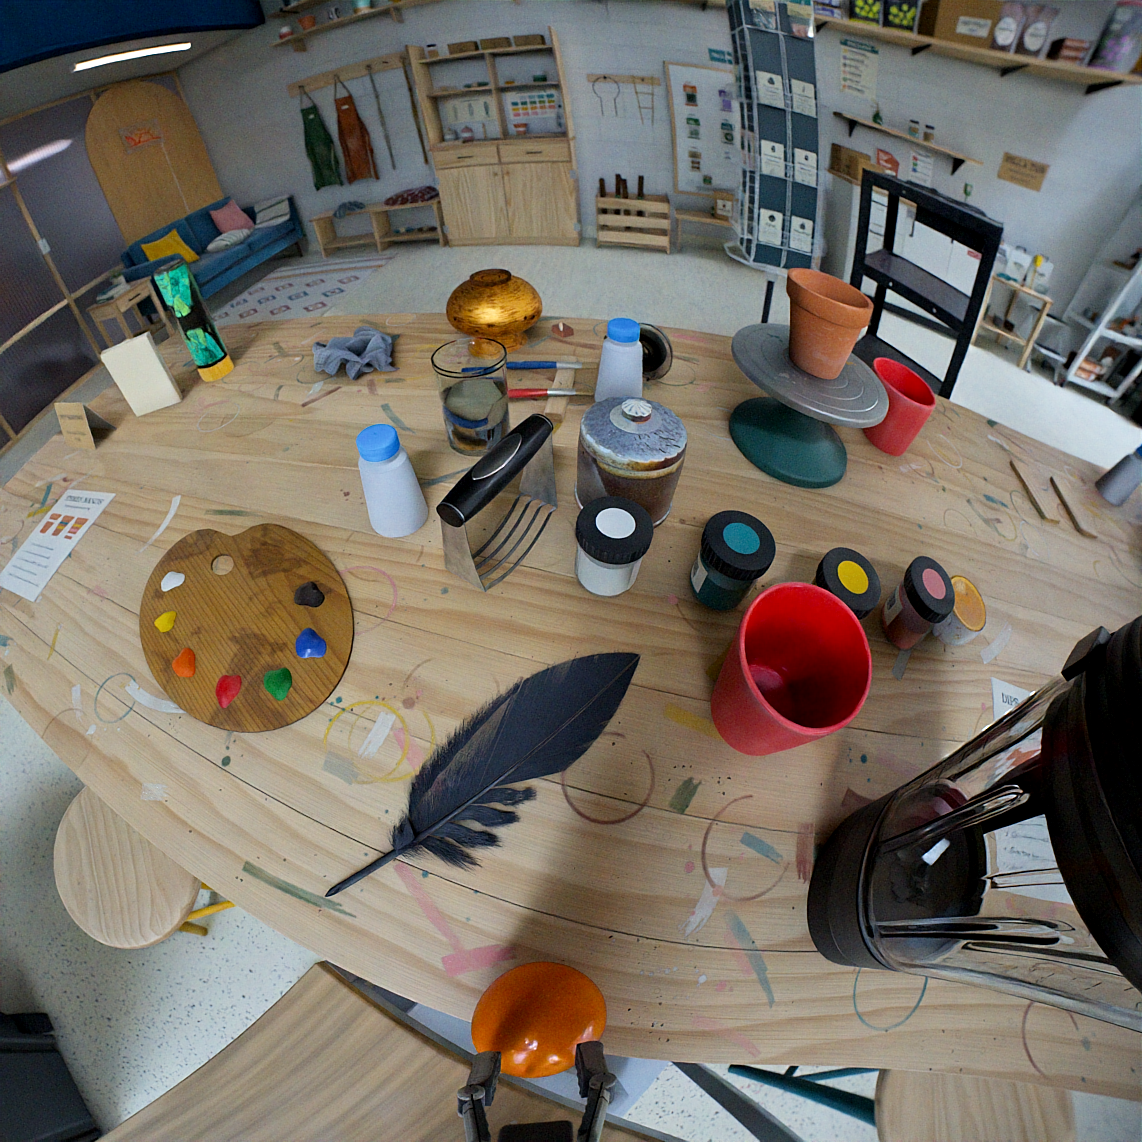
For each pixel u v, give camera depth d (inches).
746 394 20.08
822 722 8.32
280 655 16.47
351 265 146.10
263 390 30.74
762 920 7.04
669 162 95.48
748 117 35.30
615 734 12.06
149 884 21.56
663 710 12.08
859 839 5.94
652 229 113.17
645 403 14.42
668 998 6.62
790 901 7.00
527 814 11.29
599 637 14.23
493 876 10.38
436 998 8.37
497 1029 5.99
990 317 49.96
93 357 157.44
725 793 9.89
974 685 7.26
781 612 10.18
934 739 7.32
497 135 112.87
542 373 24.77
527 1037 5.56
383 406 25.85
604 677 13.21
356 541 19.53
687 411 20.21
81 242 214.68
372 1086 6.94
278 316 126.14
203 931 32.09
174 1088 6.79
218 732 15.05
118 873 22.18
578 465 16.75
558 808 11.17
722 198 90.27
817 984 4.75
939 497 12.38
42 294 120.90
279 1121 6.08
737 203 93.19
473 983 8.48
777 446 16.10
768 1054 3.97
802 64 22.16
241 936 32.20
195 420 30.41
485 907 9.86
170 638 18.11
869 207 31.09
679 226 102.93
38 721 16.75
